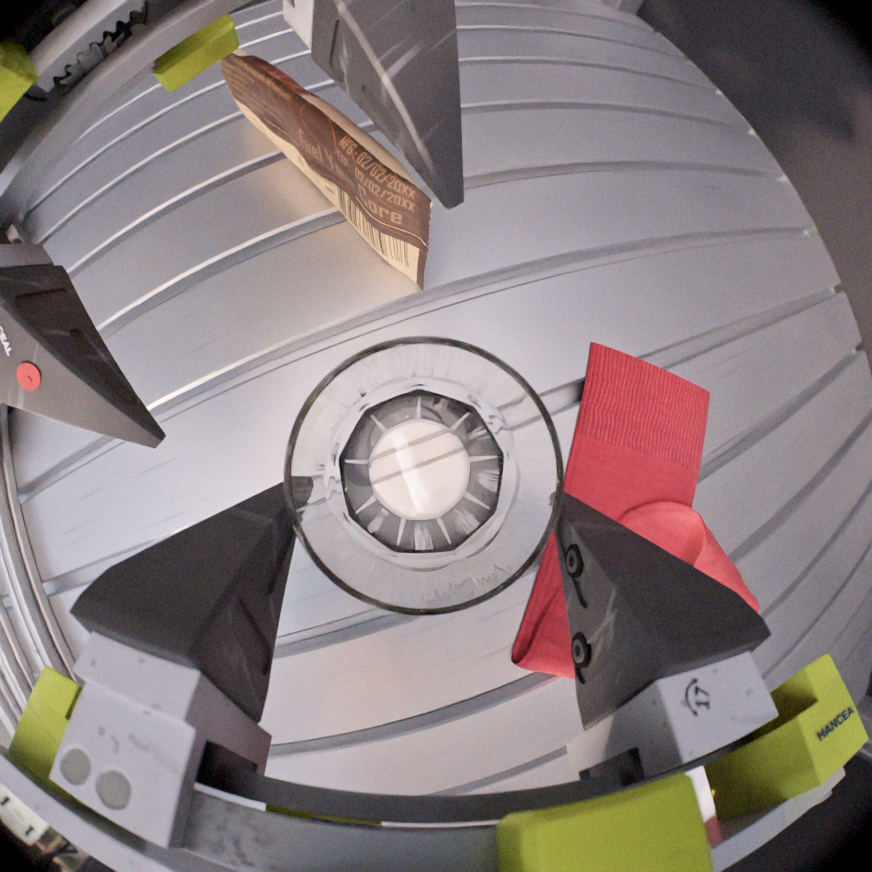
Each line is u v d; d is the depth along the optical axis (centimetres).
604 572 6.2
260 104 10.7
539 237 15.5
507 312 15.1
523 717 13.9
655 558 6.4
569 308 15.3
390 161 9.1
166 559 5.2
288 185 14.9
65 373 5.1
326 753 13.2
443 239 15.2
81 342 5.8
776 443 15.8
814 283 17.3
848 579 16.2
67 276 5.9
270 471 14.0
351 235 14.9
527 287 15.2
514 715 13.9
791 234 18.9
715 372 15.7
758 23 8.8
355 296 14.7
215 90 15.2
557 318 15.2
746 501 15.4
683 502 14.8
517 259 15.3
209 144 14.9
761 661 14.9
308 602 13.8
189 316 14.2
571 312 15.3
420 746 13.5
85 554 13.0
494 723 13.8
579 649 6.5
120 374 6.8
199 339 14.2
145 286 14.2
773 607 15.5
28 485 13.1
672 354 16.8
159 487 13.6
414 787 13.3
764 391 15.9
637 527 14.4
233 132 15.0
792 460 15.8
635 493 14.7
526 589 14.3
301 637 14.7
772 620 15.1
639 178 16.3
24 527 12.5
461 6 17.6
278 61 15.8
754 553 15.2
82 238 14.0
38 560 12.6
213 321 14.3
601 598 6.1
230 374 14.9
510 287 15.3
